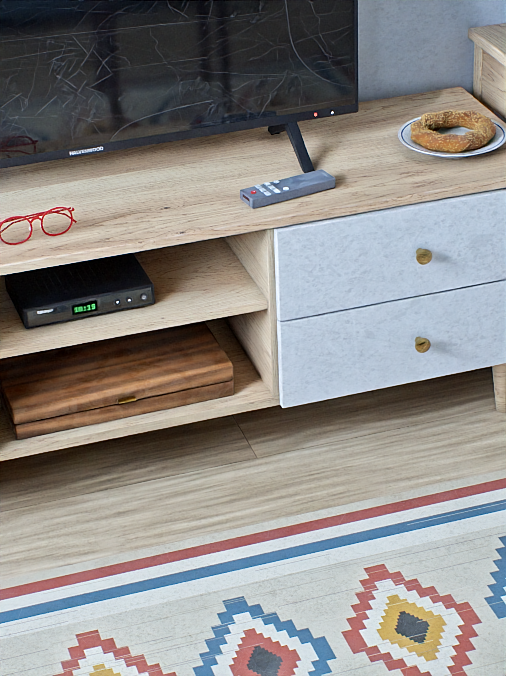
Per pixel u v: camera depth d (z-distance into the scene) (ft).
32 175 9.322
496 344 9.543
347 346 9.231
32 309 8.783
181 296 9.117
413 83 10.322
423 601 8.496
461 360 9.520
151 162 9.417
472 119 9.484
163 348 9.432
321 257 8.907
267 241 8.835
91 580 8.747
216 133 9.231
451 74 10.374
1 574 8.847
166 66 8.951
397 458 9.658
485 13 10.247
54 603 8.592
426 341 9.277
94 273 9.091
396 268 9.088
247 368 9.593
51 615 8.509
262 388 9.396
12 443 8.999
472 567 8.723
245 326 9.619
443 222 9.041
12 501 9.427
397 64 10.226
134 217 8.801
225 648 8.236
